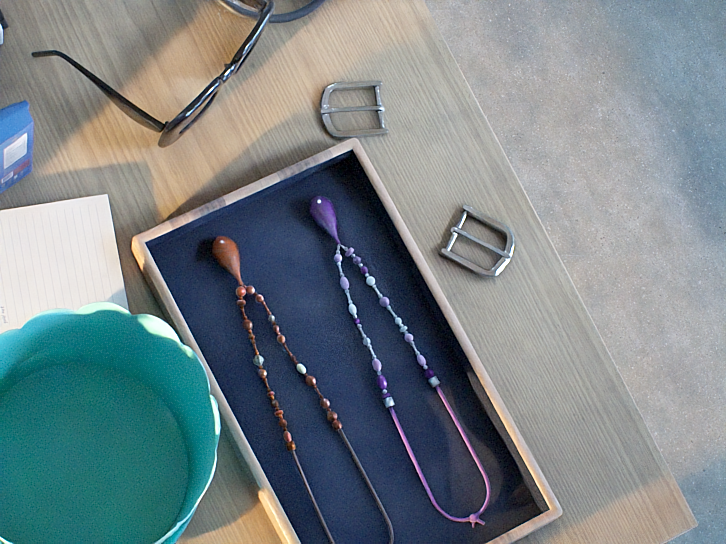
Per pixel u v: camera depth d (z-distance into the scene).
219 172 1.527
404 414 1.483
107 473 1.433
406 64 1.583
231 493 1.447
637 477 1.501
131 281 1.487
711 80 2.491
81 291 1.470
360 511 1.454
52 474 1.425
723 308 2.390
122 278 1.478
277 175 1.507
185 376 1.388
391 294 1.513
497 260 1.540
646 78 2.476
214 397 1.443
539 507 1.476
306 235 1.517
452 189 1.554
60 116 1.521
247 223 1.513
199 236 1.503
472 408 1.493
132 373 1.456
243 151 1.536
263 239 1.511
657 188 2.428
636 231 2.405
